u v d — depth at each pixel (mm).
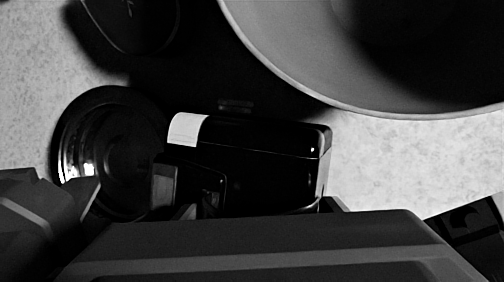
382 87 192
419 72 203
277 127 177
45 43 328
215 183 176
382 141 246
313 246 82
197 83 284
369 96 176
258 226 95
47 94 330
